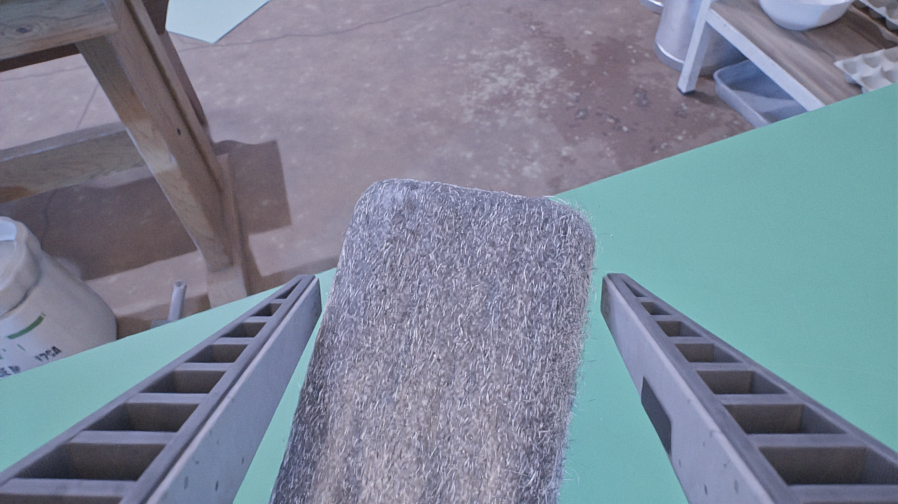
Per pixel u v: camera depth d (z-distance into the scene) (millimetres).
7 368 1008
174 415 83
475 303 121
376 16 1885
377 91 1642
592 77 1618
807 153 406
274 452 301
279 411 314
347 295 125
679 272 352
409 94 1624
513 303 120
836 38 1227
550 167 1415
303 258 1292
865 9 1286
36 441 312
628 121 1498
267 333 104
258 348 99
